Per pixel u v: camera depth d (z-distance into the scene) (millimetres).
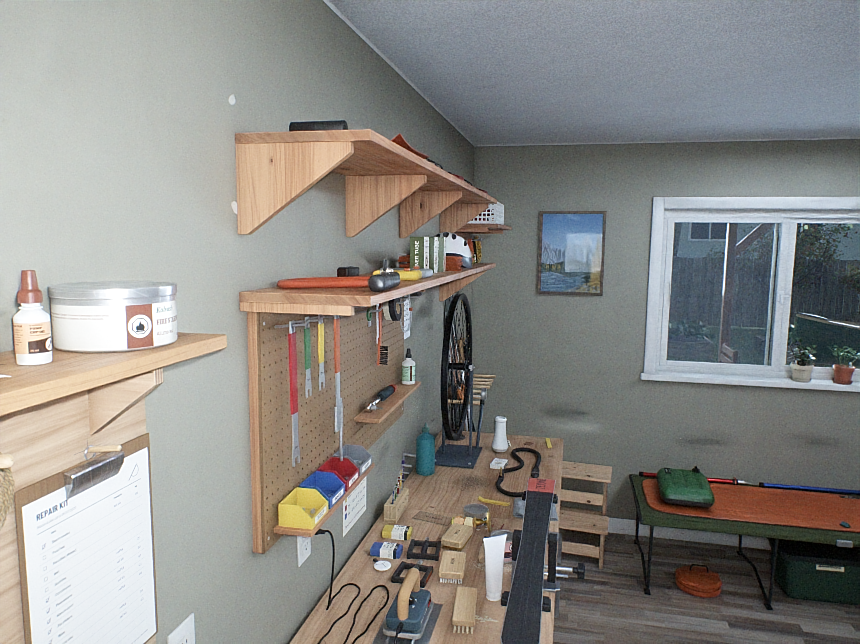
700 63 2083
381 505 2227
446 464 2634
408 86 2363
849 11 1605
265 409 1286
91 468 780
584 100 2646
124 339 714
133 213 919
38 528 718
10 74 712
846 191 3507
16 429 692
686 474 3585
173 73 996
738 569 3575
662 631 2995
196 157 1065
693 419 3830
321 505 1426
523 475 2545
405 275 1617
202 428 1114
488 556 1639
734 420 3779
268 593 1391
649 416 3885
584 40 1861
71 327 704
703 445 3835
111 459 813
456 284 3028
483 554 1844
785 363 3798
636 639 2932
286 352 1371
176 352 752
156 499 996
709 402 3798
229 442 1205
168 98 987
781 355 3797
